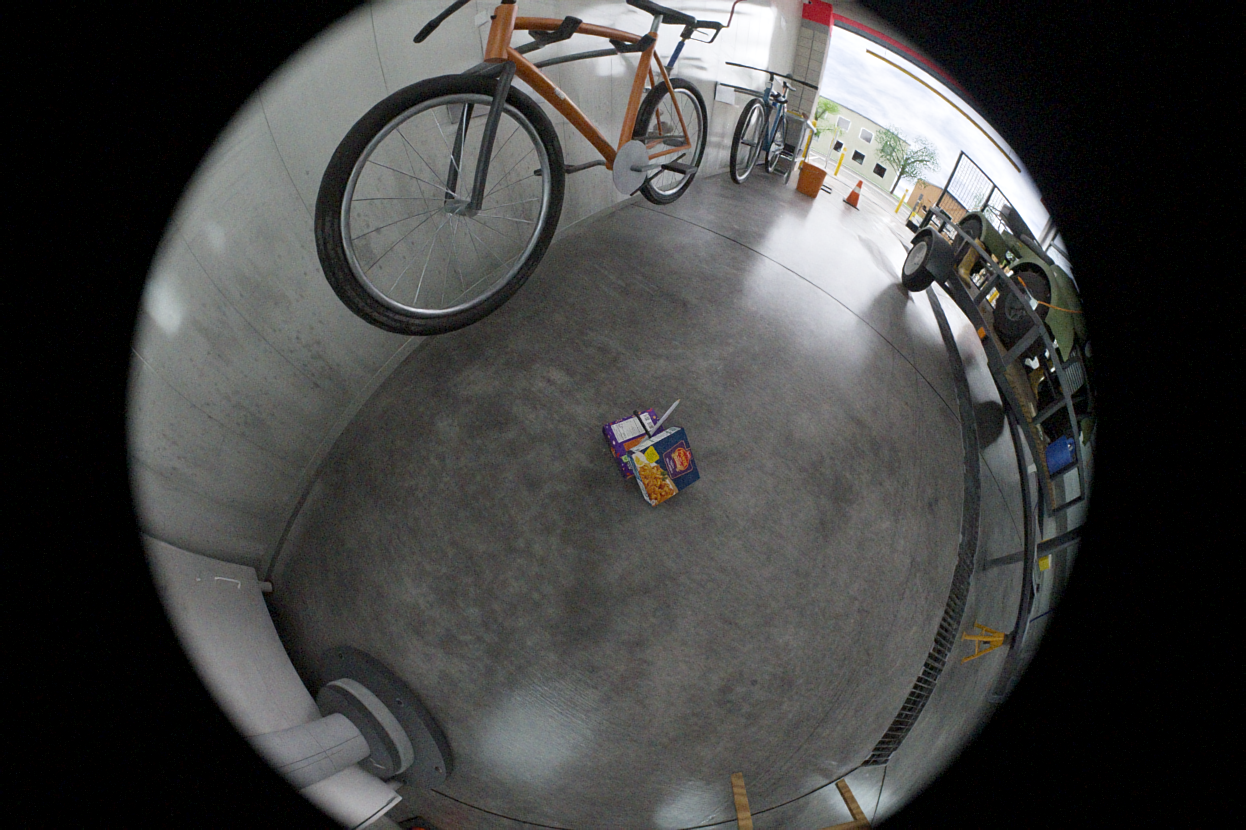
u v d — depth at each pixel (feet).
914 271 3.178
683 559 1.794
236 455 0.932
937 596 1.218
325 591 1.453
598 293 2.945
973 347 3.305
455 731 1.046
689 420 2.262
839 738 0.746
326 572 1.548
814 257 3.666
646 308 2.831
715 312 2.825
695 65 2.048
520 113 0.909
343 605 1.435
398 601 1.561
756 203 4.670
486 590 1.682
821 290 3.190
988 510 1.436
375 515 1.872
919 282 3.126
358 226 1.323
